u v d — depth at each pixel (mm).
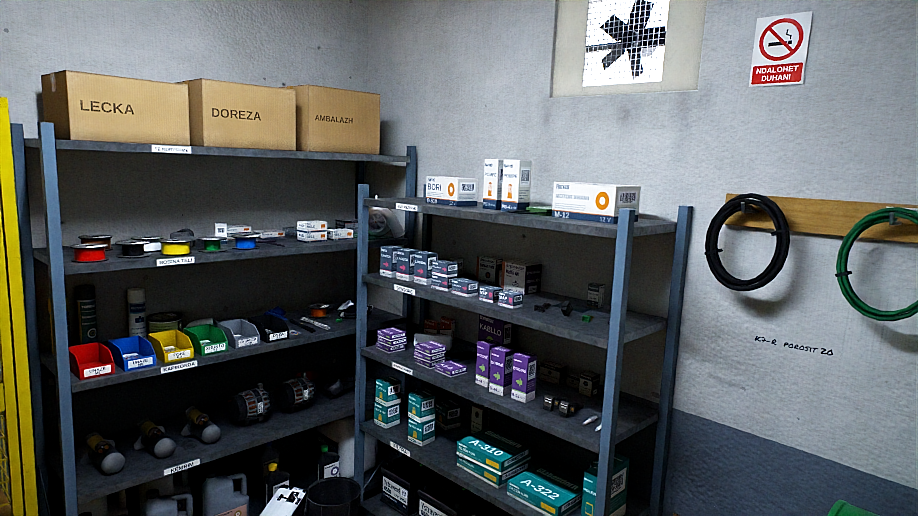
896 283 1684
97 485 2178
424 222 2959
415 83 2975
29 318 2284
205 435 2481
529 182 2232
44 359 2287
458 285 2380
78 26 2296
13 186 1632
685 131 2056
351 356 3422
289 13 2874
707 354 2069
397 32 3035
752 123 1906
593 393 2306
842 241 1764
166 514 2406
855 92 1713
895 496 1732
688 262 2087
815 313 1829
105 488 2165
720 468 2073
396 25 3036
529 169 2221
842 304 1778
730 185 1968
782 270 1882
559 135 2411
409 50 2985
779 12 1829
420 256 2549
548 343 2539
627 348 2281
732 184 1963
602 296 2271
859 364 1762
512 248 2632
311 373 3163
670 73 2096
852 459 1797
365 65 3214
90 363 2236
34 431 2349
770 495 1967
